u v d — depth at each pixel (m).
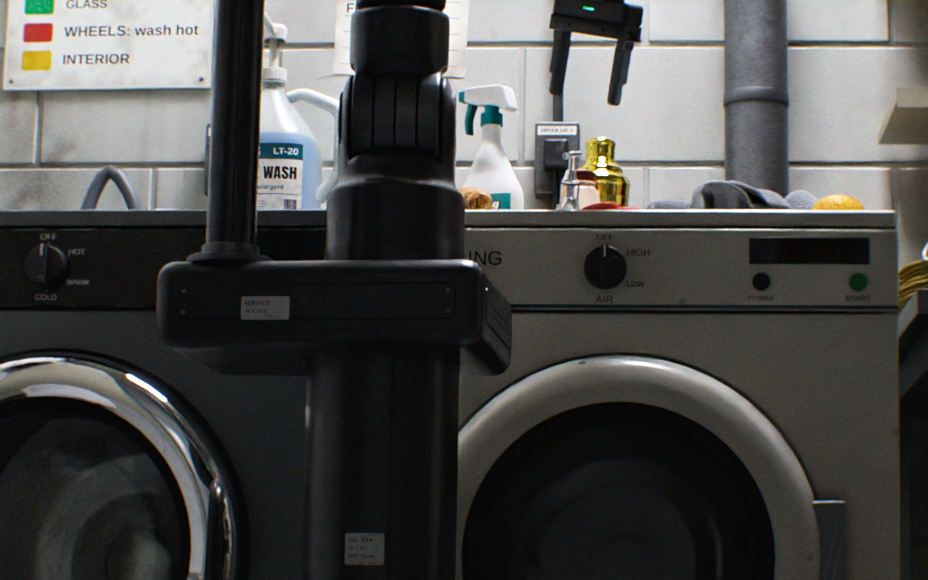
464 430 2.657
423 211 2.301
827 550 2.593
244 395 2.721
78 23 3.657
